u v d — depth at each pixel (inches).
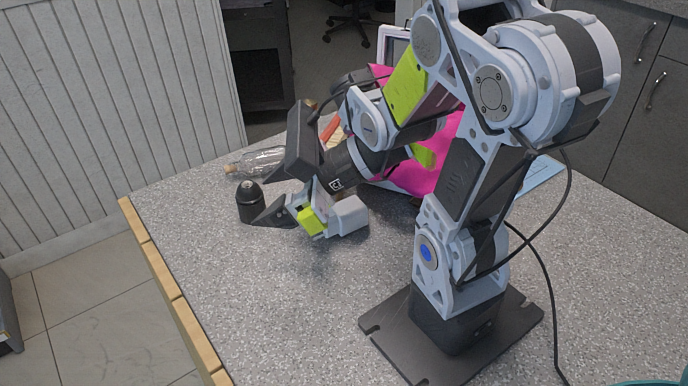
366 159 21.41
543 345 20.37
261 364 19.91
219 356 20.28
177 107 73.07
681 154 64.52
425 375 19.03
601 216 26.35
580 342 20.45
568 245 24.74
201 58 71.23
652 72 63.25
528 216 26.44
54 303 67.70
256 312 21.89
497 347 19.92
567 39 10.60
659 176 68.31
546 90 10.56
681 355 19.89
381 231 25.74
